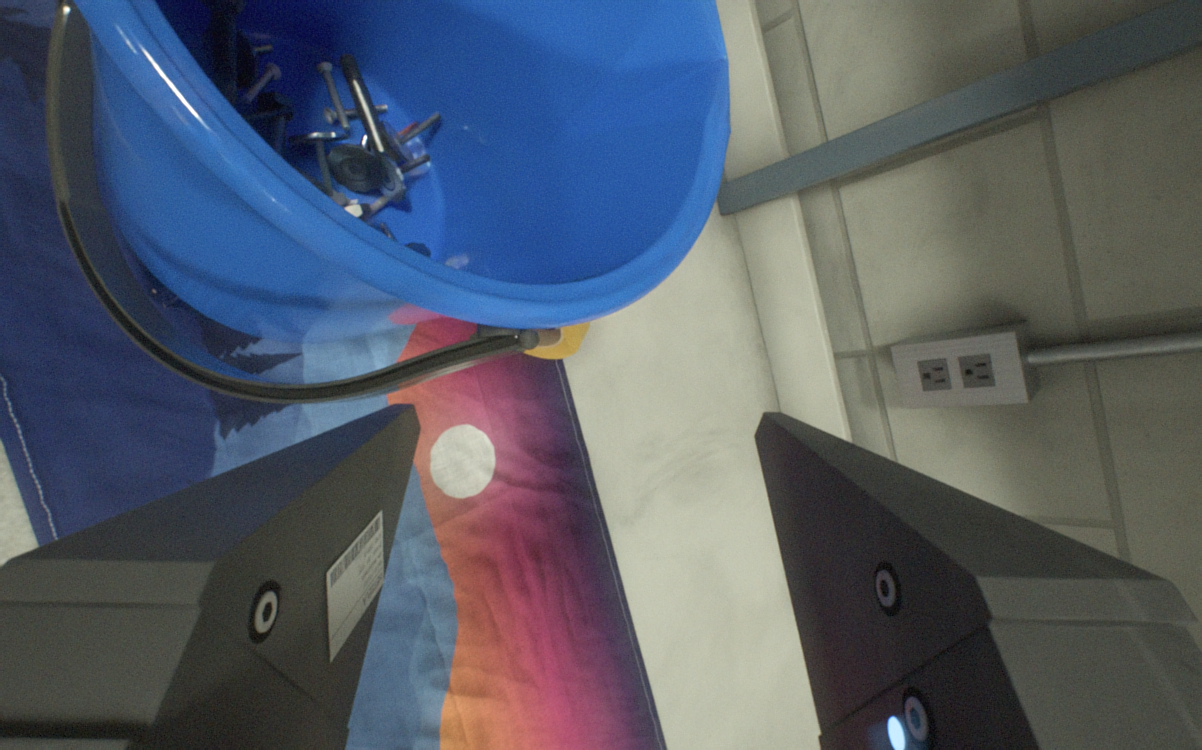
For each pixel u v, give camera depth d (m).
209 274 0.293
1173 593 0.074
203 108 0.150
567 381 0.563
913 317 0.683
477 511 0.488
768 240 0.746
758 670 0.711
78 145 0.302
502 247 0.403
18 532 0.315
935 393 0.634
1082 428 0.596
